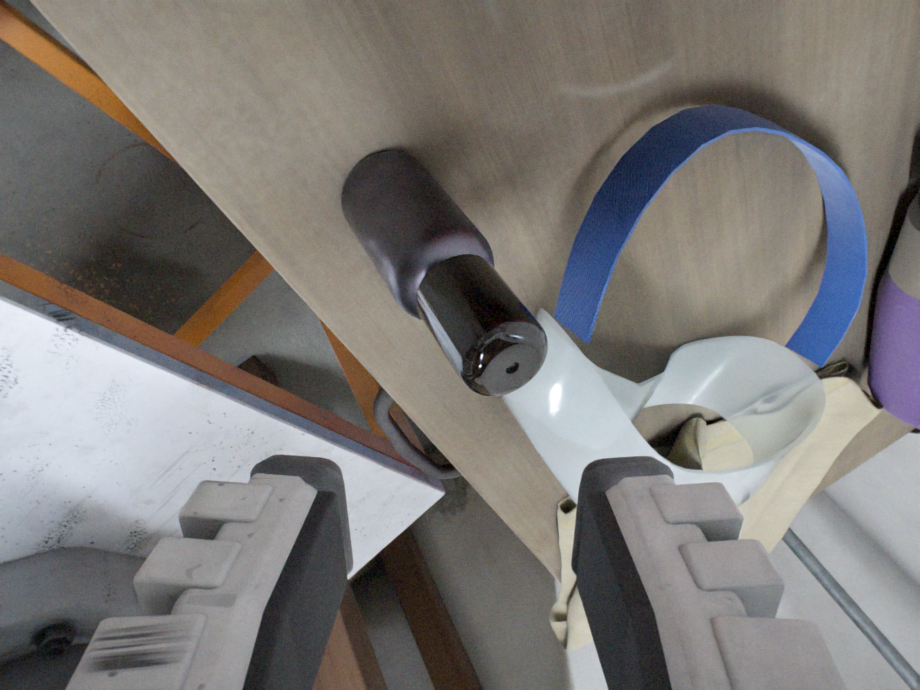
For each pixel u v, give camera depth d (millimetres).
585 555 96
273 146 183
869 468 1022
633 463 96
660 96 230
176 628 73
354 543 583
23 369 349
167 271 1062
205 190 184
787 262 331
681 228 279
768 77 247
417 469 587
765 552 82
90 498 423
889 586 1142
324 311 226
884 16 253
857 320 404
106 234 985
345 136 190
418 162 198
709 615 75
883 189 327
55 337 345
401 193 179
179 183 983
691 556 82
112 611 429
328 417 518
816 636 72
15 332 335
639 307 301
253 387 457
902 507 1003
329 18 169
